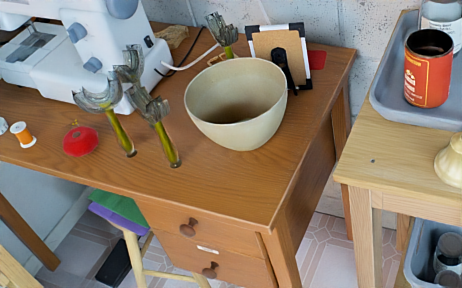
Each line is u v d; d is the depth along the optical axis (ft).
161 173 2.918
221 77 3.084
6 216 4.507
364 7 3.507
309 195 3.848
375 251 3.025
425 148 2.454
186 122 3.231
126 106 3.218
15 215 4.605
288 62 3.236
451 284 3.874
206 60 3.721
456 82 2.790
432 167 2.362
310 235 5.341
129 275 5.109
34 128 3.286
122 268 5.048
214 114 3.080
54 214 5.342
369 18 3.558
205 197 2.766
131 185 2.863
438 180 2.302
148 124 3.241
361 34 3.678
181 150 3.047
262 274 3.314
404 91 2.688
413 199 2.469
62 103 3.462
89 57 3.110
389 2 3.414
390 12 3.467
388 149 2.465
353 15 3.584
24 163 3.068
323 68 3.554
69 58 3.387
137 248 4.367
